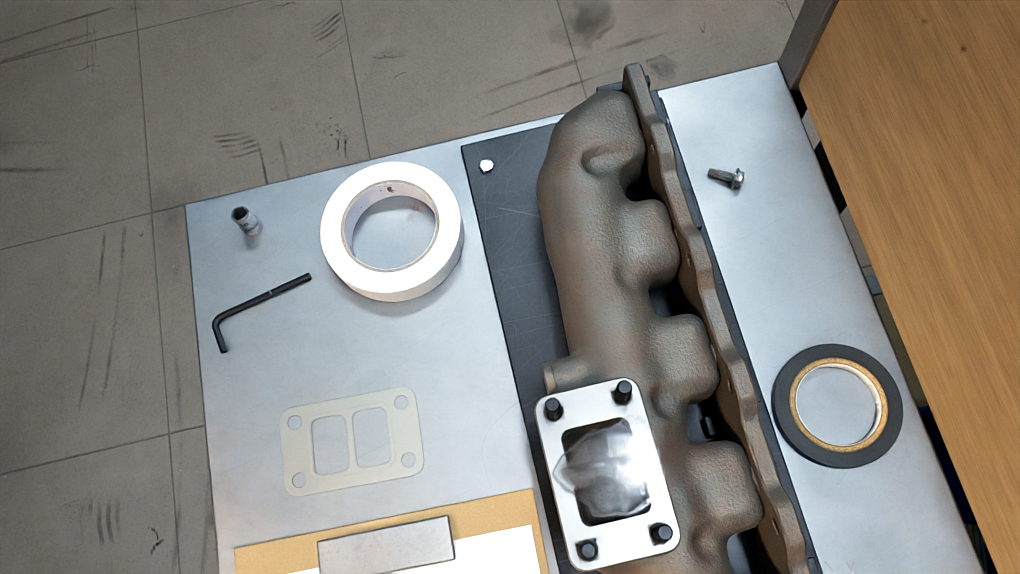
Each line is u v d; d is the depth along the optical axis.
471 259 0.651
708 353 0.525
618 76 1.729
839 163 0.633
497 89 1.743
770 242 0.635
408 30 1.812
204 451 1.533
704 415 0.587
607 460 0.488
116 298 1.653
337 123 1.747
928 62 0.480
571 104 1.716
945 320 0.531
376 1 1.846
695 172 0.660
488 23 1.801
